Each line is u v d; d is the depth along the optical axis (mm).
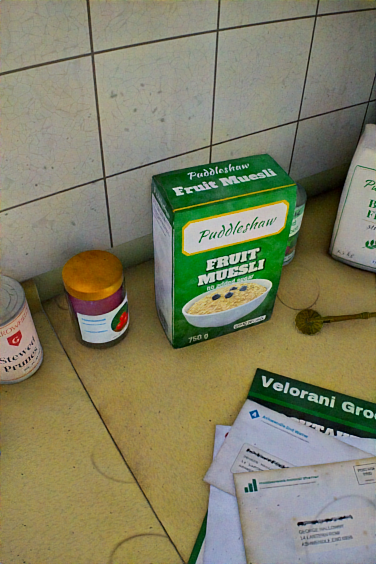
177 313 568
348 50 672
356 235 687
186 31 524
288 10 575
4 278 549
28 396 562
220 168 522
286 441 526
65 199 579
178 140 615
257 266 564
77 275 557
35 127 501
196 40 537
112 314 574
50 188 558
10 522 459
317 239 774
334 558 437
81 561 437
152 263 725
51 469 501
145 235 699
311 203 841
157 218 524
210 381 585
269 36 586
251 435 530
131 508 476
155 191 506
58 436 528
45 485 488
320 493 483
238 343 627
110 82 515
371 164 616
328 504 475
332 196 858
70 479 494
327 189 871
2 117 475
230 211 490
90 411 552
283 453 516
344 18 630
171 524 466
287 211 522
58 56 467
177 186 496
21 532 453
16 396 561
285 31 594
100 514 470
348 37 656
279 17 575
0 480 489
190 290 549
